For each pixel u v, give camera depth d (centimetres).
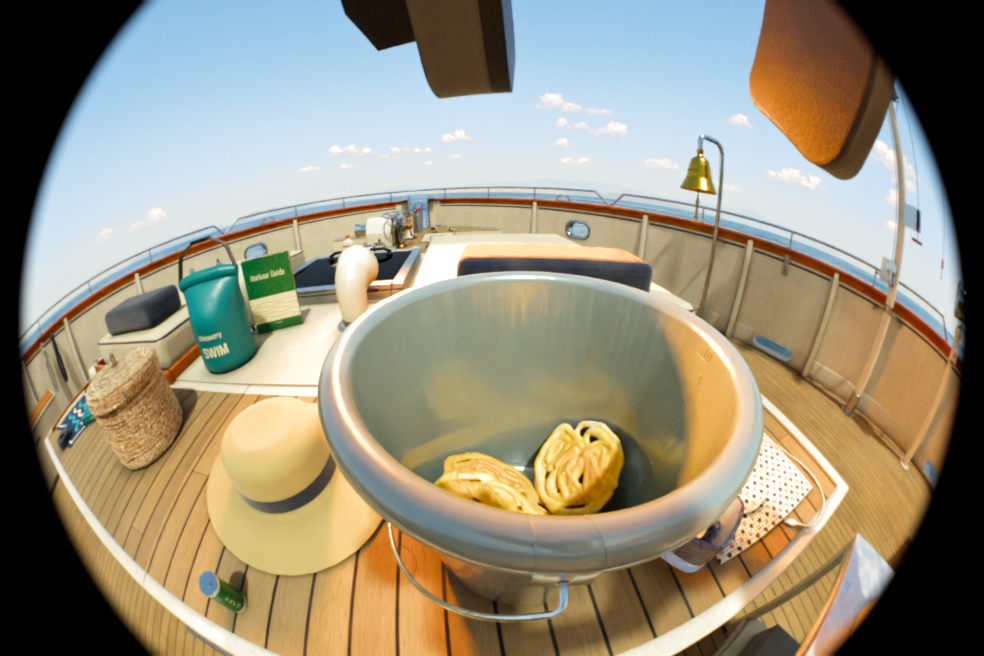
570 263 61.0
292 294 78.3
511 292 31.0
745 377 13.0
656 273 251.9
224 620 10.3
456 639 17.6
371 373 19.6
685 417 19.5
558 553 6.5
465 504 8.0
